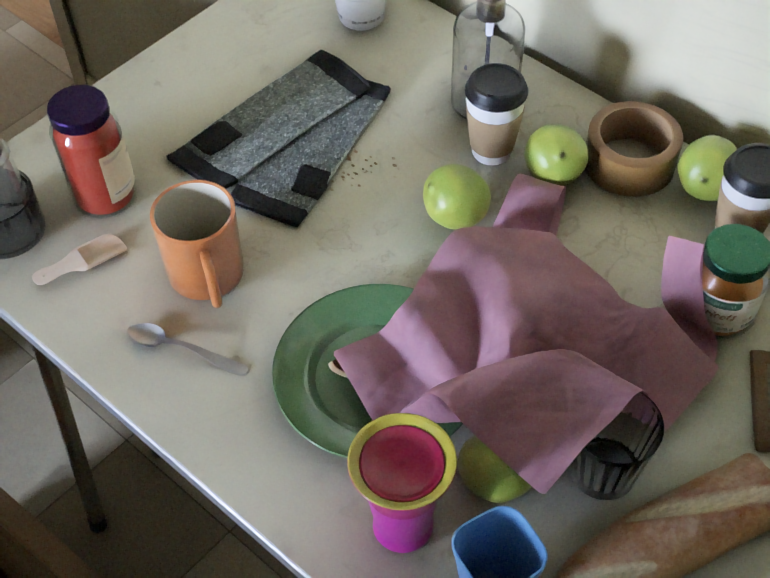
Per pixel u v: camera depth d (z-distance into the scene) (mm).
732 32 1172
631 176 1214
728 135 1263
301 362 1103
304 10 1435
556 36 1352
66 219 1234
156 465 1901
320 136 1296
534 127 1306
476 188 1174
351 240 1210
